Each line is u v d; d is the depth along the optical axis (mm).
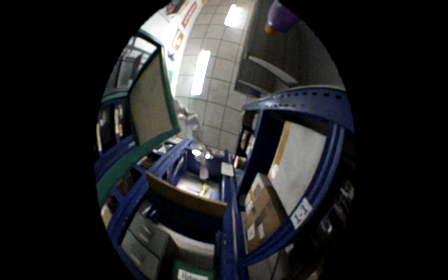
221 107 2251
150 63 167
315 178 120
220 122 2410
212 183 1452
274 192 393
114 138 393
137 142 304
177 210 449
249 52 250
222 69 1832
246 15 860
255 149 612
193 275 210
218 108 2261
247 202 615
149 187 450
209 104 2215
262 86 568
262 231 324
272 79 538
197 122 781
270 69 263
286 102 266
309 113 149
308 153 182
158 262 166
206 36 1339
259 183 514
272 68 248
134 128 277
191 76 1869
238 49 1555
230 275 236
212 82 1977
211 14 871
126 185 389
